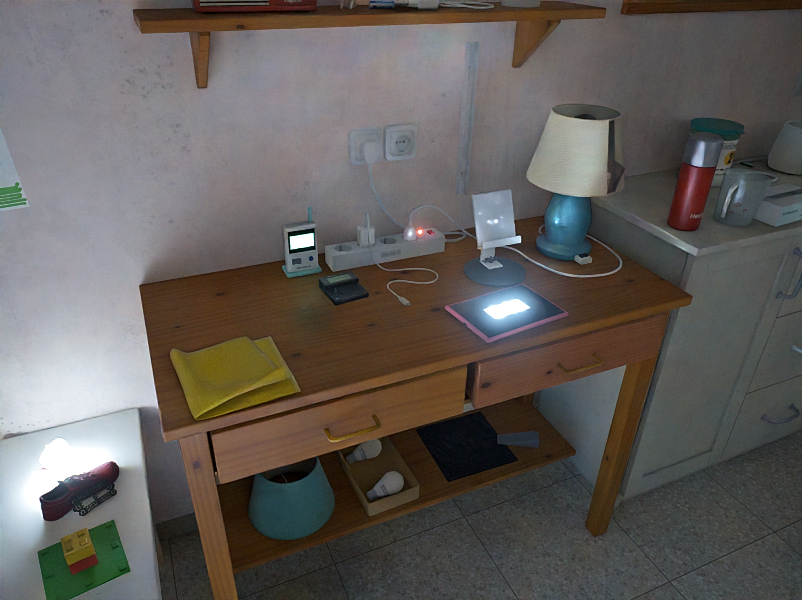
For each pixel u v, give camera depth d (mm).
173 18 978
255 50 1199
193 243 1334
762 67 1782
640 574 1642
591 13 1271
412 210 1432
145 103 1164
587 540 1732
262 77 1228
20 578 1071
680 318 1469
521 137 1553
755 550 1714
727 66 1724
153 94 1162
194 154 1245
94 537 1141
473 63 1400
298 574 1622
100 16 1070
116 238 1262
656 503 1851
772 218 1465
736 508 1840
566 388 1931
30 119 1100
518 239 1365
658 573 1646
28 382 1331
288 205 1382
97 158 1175
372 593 1579
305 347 1136
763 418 1891
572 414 1928
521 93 1492
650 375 1463
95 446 1348
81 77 1101
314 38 1233
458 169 1512
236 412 979
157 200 1259
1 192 1136
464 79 1405
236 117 1245
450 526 1764
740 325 1608
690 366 1604
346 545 1702
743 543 1733
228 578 1198
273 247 1417
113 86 1129
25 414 1363
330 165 1378
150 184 1238
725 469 1976
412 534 1737
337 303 1263
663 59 1620
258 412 994
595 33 1496
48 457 1218
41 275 1236
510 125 1523
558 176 1339
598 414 1807
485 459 1760
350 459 1715
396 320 1222
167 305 1254
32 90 1081
